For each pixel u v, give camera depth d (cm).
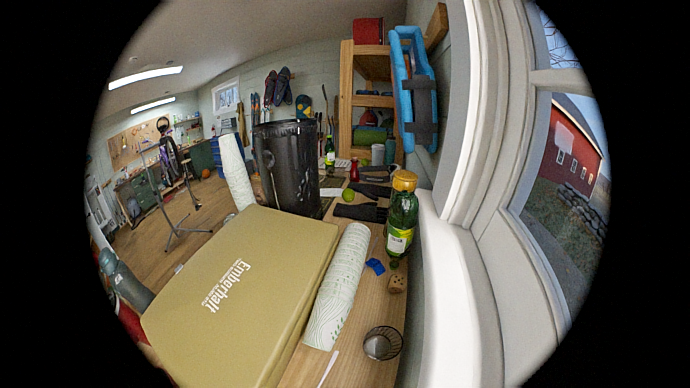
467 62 13.8
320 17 105.2
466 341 7.7
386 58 99.0
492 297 11.2
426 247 21.0
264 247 32.0
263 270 26.6
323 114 224.3
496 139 15.3
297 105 222.6
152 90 98.2
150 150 164.1
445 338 8.8
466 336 8.2
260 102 233.1
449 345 8.0
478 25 8.8
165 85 119.7
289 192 43.8
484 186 18.8
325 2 77.2
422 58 28.0
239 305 18.7
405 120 33.3
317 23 118.6
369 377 14.7
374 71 147.8
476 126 17.1
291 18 98.8
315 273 27.7
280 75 188.8
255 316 17.8
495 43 9.1
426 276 17.4
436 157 37.2
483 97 14.4
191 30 45.7
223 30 77.4
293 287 24.3
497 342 5.7
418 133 33.5
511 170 13.4
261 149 37.9
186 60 94.0
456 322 10.1
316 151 47.1
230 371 7.3
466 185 21.1
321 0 73.3
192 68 127.7
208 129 304.0
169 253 102.4
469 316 10.1
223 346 10.8
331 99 210.5
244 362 9.8
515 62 7.9
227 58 156.0
